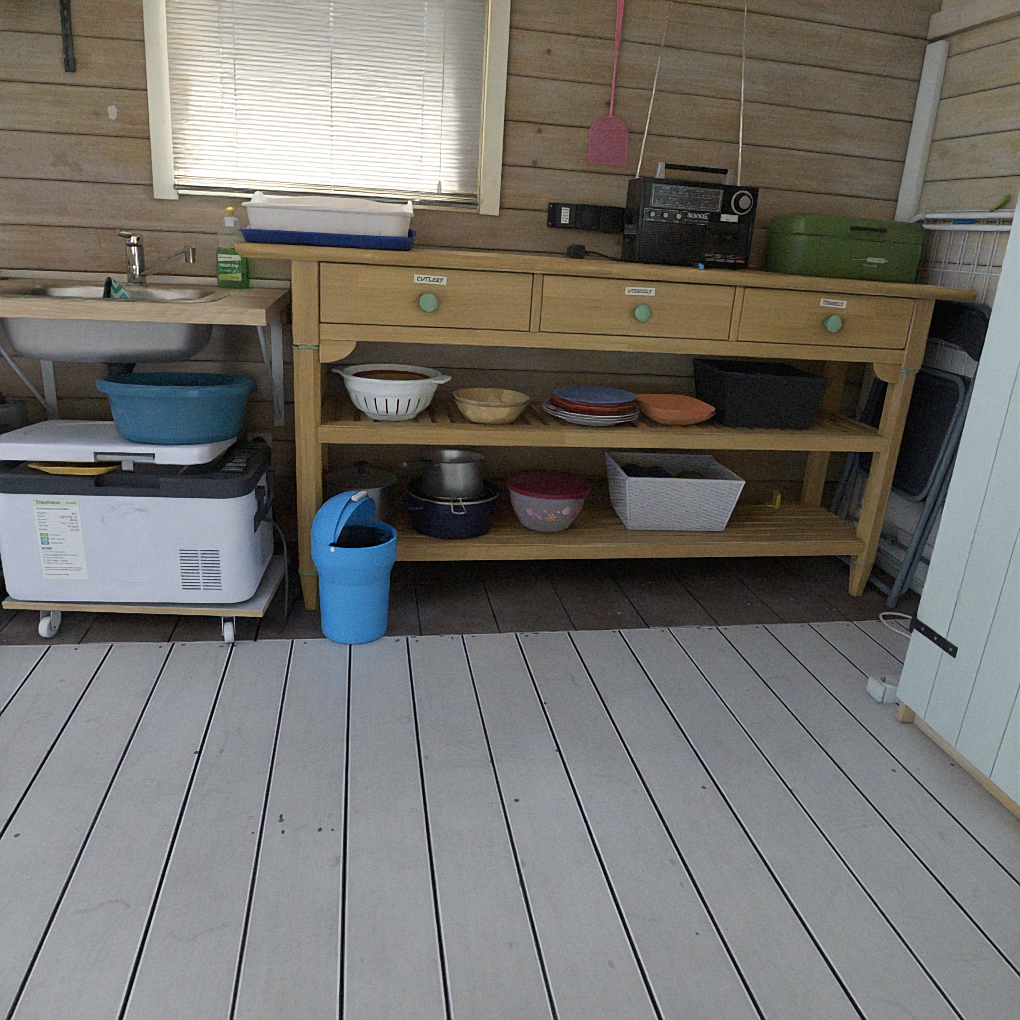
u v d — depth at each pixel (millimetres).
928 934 1145
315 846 1244
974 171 2132
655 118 2209
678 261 2125
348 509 1779
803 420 2160
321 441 1865
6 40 1871
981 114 2102
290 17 1927
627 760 1508
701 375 2269
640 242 2089
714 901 1187
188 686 1647
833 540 2235
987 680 1419
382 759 1463
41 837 1215
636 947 1099
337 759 1454
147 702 1586
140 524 1696
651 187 2047
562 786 1423
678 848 1291
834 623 2131
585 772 1465
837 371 2396
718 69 2194
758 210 2349
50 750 1421
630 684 1771
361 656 1812
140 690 1620
